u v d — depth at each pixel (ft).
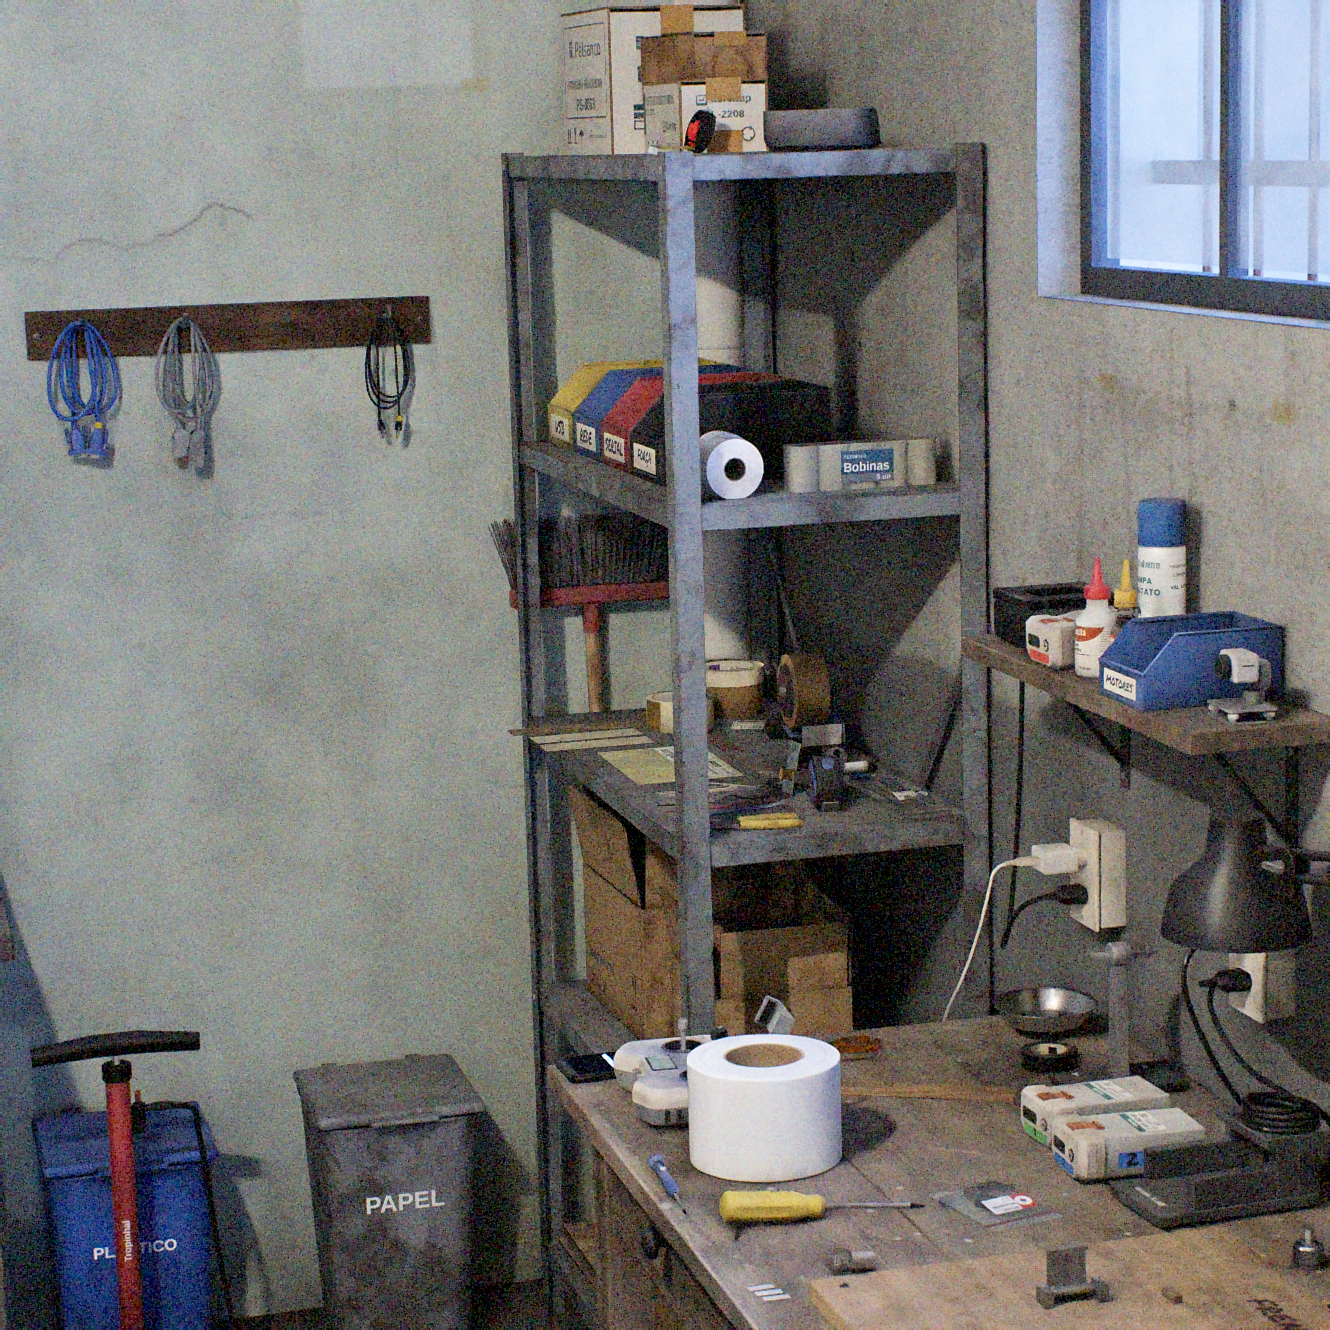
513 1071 15.587
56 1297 15.125
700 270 14.830
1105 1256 8.759
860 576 13.751
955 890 12.834
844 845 12.176
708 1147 9.681
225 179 14.456
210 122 14.394
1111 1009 10.432
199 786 14.900
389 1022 15.363
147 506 14.608
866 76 13.177
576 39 13.900
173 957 15.004
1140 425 10.646
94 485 14.523
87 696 14.679
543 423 15.072
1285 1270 8.774
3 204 14.198
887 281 13.106
